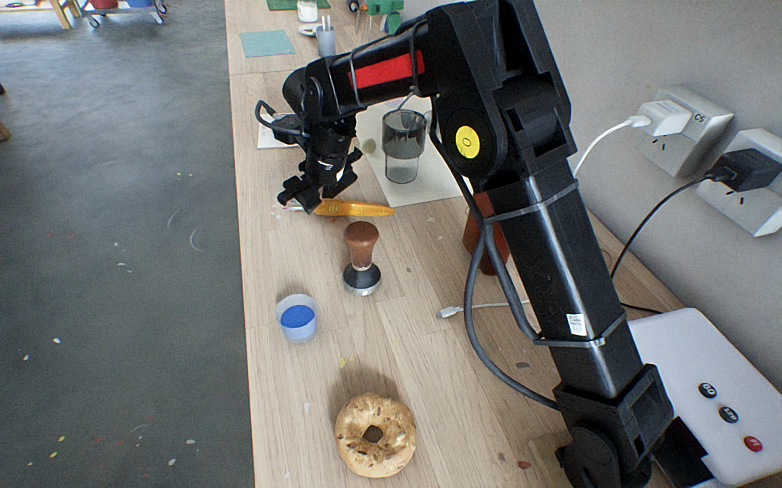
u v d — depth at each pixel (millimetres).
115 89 2757
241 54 1186
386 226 671
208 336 1416
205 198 1958
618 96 623
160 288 1558
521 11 282
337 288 573
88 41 3371
